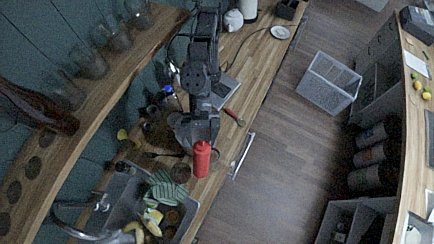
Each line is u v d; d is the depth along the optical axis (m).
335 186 1.702
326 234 1.457
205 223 1.570
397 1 3.252
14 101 0.323
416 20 1.176
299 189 1.689
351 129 1.926
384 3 2.694
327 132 1.902
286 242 1.523
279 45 1.096
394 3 3.182
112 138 0.761
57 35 0.358
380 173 1.230
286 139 1.861
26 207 0.327
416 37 1.276
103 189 0.768
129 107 0.785
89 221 0.712
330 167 1.768
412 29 1.245
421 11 1.213
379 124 1.476
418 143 0.892
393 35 1.403
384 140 1.450
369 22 2.730
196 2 0.707
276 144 1.840
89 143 0.638
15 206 0.325
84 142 0.403
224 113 0.914
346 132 1.910
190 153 0.762
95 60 0.477
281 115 1.954
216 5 1.046
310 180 1.720
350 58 2.328
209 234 1.538
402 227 0.726
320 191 1.684
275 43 1.101
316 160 1.791
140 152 0.835
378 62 1.678
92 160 0.689
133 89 0.756
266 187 1.692
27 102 0.357
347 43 2.445
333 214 1.518
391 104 1.378
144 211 0.834
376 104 1.482
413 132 0.917
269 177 1.725
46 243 0.558
